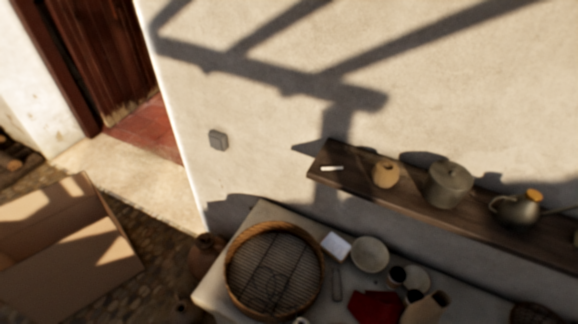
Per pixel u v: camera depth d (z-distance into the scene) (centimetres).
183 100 133.7
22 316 182.7
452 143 90.2
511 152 83.9
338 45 86.7
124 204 245.0
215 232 211.2
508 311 116.5
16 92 236.2
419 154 97.8
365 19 79.0
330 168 97.2
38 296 160.2
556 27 62.7
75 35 251.2
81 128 293.5
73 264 164.4
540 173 83.9
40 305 164.3
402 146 98.8
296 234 136.7
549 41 64.7
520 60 69.3
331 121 105.2
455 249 118.0
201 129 141.5
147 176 267.2
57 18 234.3
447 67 77.4
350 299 116.4
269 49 97.8
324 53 90.2
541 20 63.1
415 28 75.0
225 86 116.9
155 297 193.9
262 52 99.8
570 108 70.8
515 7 63.7
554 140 76.9
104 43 278.6
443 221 84.9
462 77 77.3
